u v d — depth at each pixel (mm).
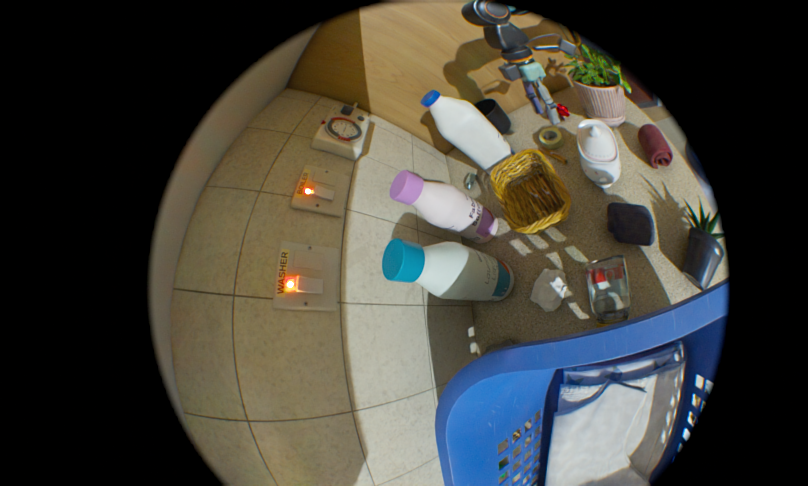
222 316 115
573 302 279
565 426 205
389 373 263
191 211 70
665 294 147
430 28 108
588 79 102
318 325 208
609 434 149
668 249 140
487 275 288
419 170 426
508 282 343
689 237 86
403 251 204
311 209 216
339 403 198
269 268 173
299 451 132
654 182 139
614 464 113
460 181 487
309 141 223
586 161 193
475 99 329
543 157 254
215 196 105
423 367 309
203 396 62
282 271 176
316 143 217
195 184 59
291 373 167
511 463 190
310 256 205
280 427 130
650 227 142
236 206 136
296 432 142
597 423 172
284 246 181
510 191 365
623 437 126
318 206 221
